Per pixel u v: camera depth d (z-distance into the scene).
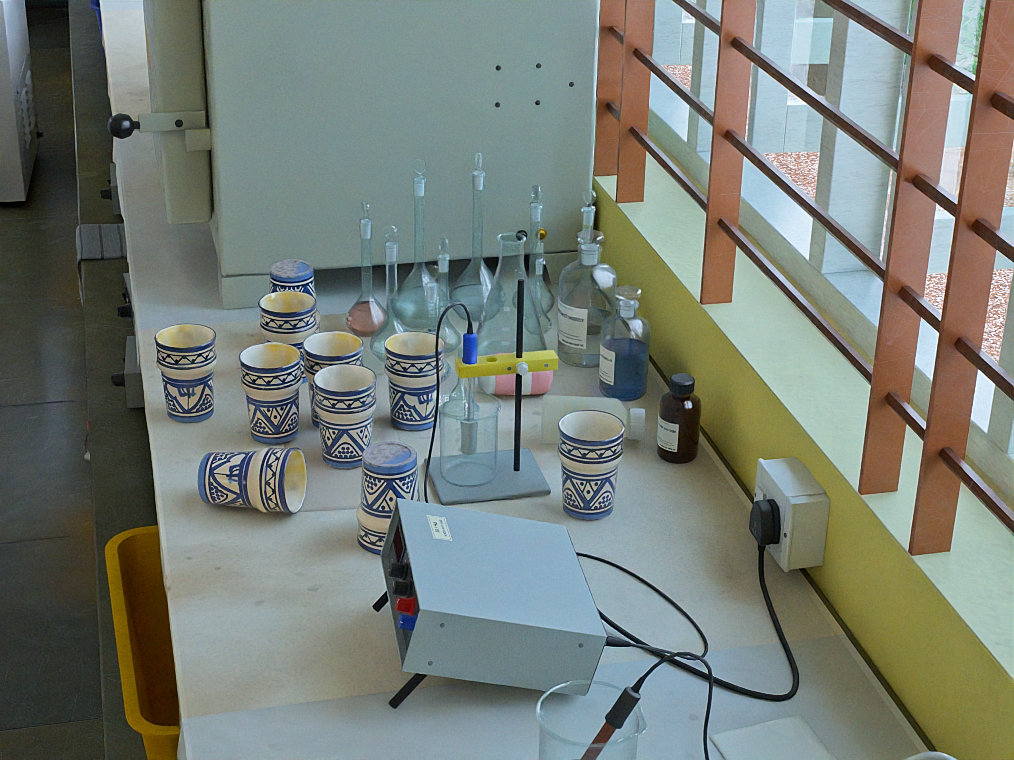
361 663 1.761
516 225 2.597
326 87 2.436
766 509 1.877
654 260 2.387
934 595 1.635
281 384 2.133
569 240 2.629
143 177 3.055
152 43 2.471
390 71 2.447
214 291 2.608
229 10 2.357
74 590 3.226
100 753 2.800
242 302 2.548
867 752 1.649
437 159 2.522
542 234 2.602
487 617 1.643
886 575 1.736
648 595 1.884
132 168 3.097
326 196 2.507
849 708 1.710
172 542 1.963
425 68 2.458
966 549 1.691
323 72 2.425
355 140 2.480
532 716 1.689
